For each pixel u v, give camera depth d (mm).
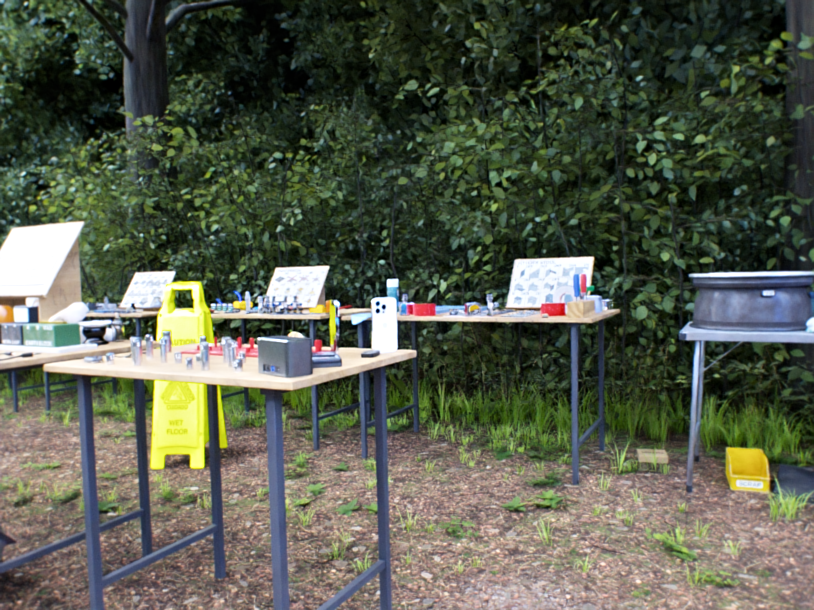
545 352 4366
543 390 4029
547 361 4257
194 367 1523
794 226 3639
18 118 11724
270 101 10663
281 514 1369
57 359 1850
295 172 5784
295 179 5068
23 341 2024
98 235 6323
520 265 3625
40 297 2221
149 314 4222
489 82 6556
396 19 7291
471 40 5764
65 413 4673
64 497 2827
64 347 1957
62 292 2315
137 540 2393
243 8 9831
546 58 6594
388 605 1785
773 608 1796
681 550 2135
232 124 10519
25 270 2346
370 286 4759
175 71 10444
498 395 3944
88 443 1649
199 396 3356
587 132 4172
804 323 2658
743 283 2666
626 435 3595
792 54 3649
